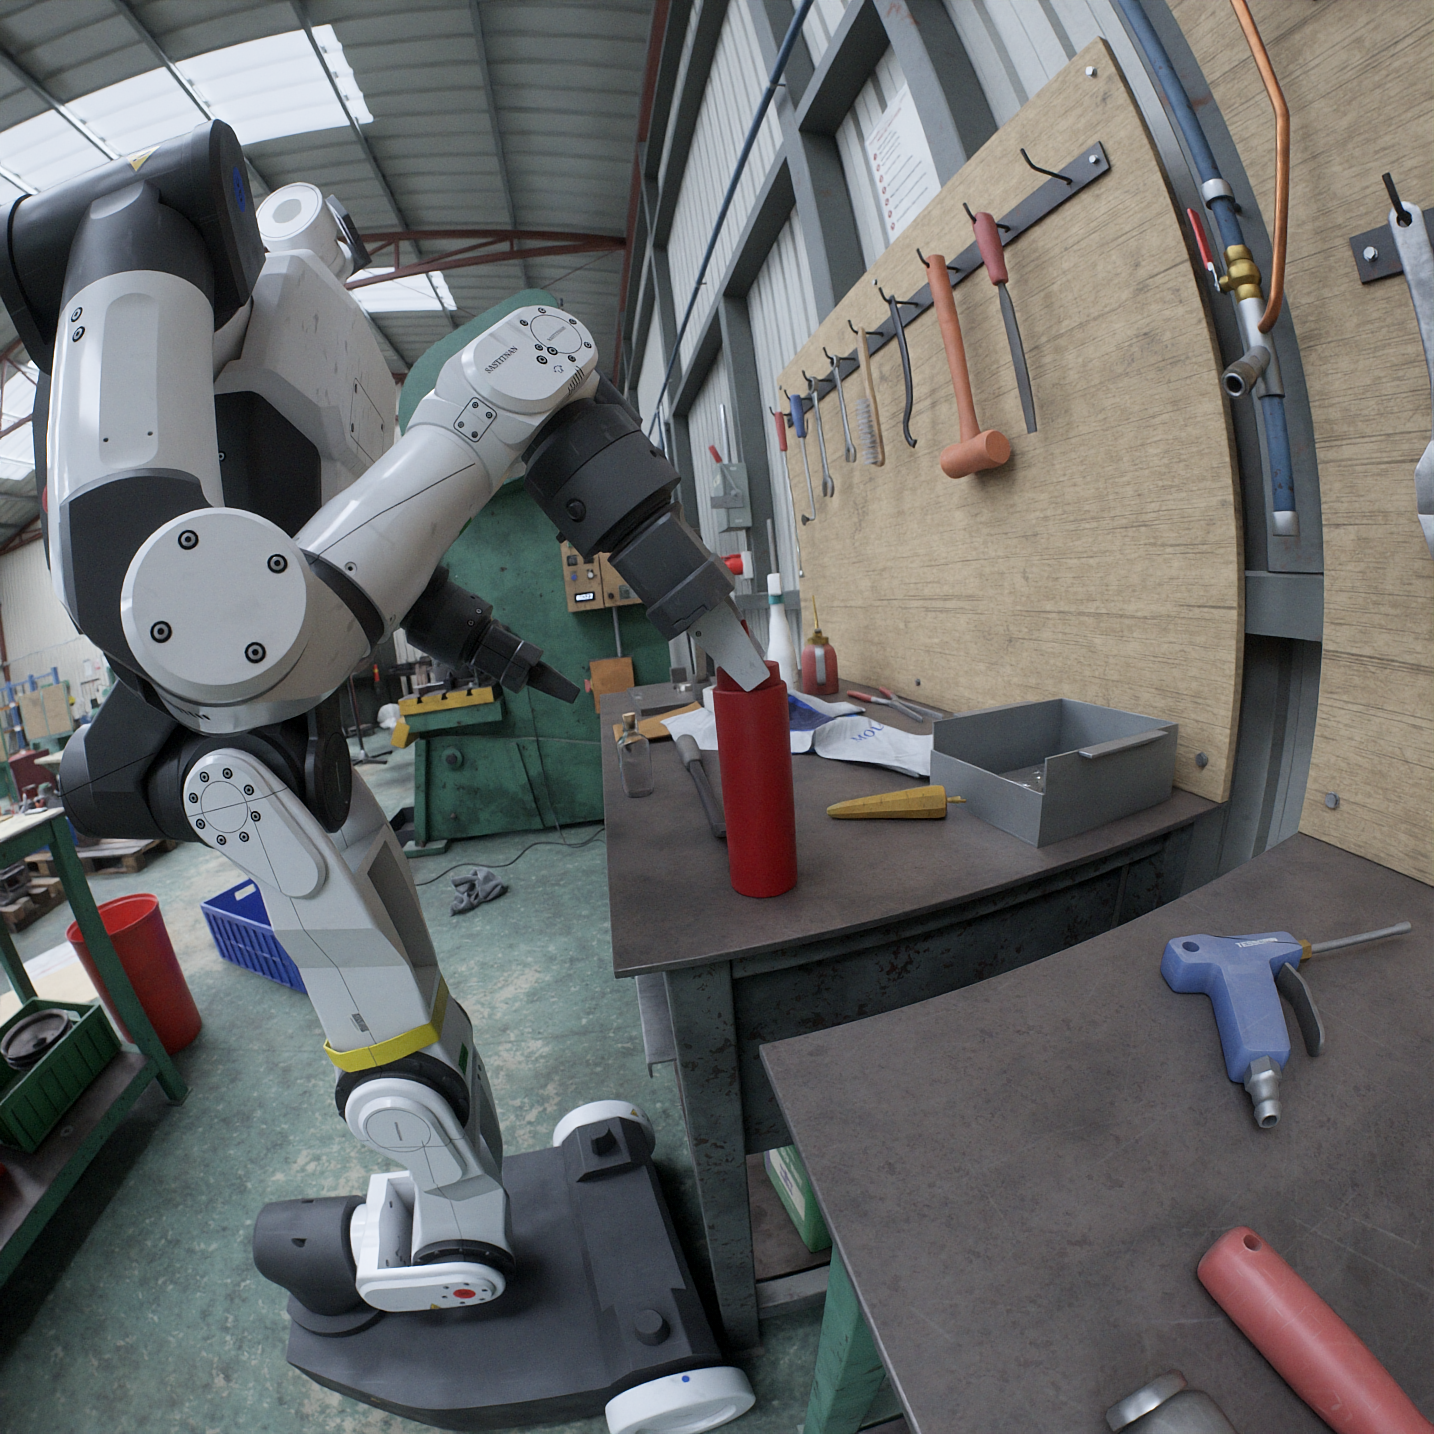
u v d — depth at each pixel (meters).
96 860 2.537
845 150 0.953
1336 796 0.292
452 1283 0.491
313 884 0.394
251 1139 0.957
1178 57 0.196
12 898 1.776
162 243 0.152
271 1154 0.926
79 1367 0.283
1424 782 0.208
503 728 2.740
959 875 0.408
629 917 0.416
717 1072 0.424
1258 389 0.285
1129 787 0.439
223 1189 0.796
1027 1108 0.196
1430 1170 0.066
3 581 6.483
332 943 0.423
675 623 0.339
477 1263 0.518
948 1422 0.082
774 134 1.246
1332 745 0.296
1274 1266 0.071
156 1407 0.290
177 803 0.373
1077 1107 0.187
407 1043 0.464
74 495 0.137
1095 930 0.534
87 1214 0.592
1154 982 0.244
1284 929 0.239
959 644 0.866
